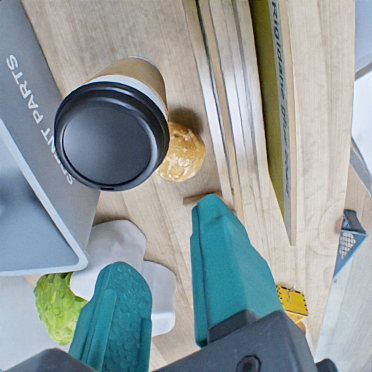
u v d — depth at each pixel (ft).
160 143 0.554
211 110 0.741
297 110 0.868
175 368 0.184
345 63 0.776
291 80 0.459
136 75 0.599
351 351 8.291
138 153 0.565
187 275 1.331
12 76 0.626
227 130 0.515
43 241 0.903
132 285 0.476
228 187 0.875
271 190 1.042
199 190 1.053
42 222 0.975
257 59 0.704
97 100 0.505
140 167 0.580
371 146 1.161
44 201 0.668
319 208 1.083
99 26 0.750
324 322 7.107
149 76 0.645
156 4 0.716
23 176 1.029
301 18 0.717
